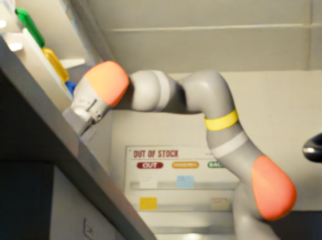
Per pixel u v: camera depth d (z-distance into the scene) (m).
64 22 3.146
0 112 1.172
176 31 4.463
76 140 1.377
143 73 2.857
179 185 4.781
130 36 4.551
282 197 2.973
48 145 1.311
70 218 1.481
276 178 2.983
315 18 4.284
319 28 4.392
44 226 1.362
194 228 4.692
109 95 2.713
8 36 2.617
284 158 4.790
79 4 4.095
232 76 4.975
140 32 4.487
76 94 2.787
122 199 1.741
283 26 4.370
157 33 4.506
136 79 2.853
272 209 2.989
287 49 4.653
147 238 2.032
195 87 2.955
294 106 4.872
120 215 1.758
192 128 4.912
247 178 2.993
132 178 4.846
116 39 4.593
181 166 4.830
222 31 4.459
